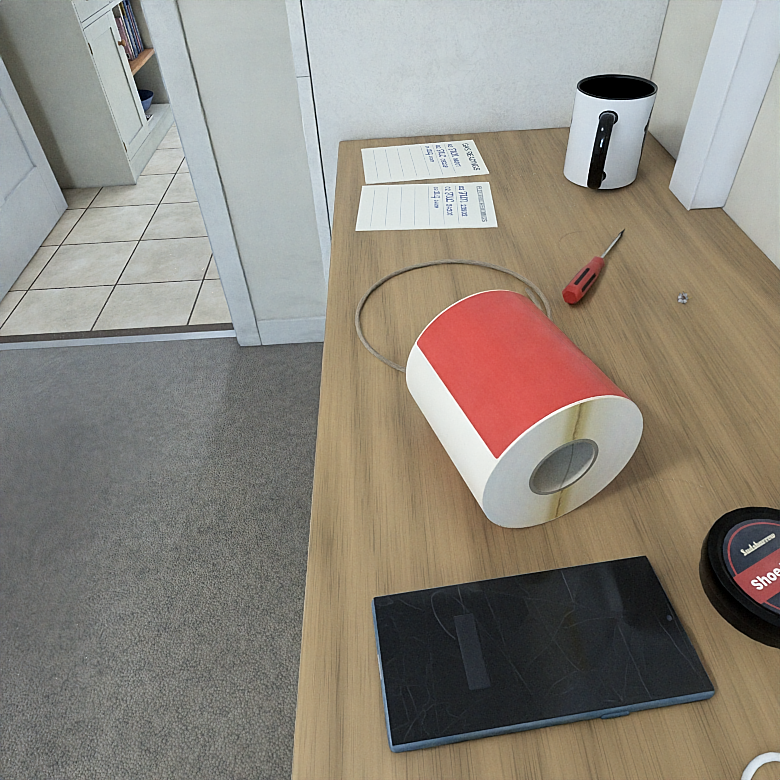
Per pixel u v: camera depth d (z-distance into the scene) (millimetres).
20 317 2114
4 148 2300
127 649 1225
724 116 558
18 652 1231
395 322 505
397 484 381
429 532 354
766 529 318
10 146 2340
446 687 280
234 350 1921
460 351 335
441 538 351
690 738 269
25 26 2416
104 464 1593
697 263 549
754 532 317
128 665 1201
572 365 310
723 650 297
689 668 281
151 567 1361
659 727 273
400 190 685
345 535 355
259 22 1321
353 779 264
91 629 1260
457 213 638
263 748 1080
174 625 1257
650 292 520
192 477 1547
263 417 1694
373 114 790
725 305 501
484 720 269
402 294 535
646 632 294
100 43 2612
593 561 335
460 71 758
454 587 316
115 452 1623
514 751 269
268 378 1814
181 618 1268
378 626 303
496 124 804
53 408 1762
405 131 807
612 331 483
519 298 362
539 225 614
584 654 288
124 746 1093
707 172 595
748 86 541
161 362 1894
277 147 1512
